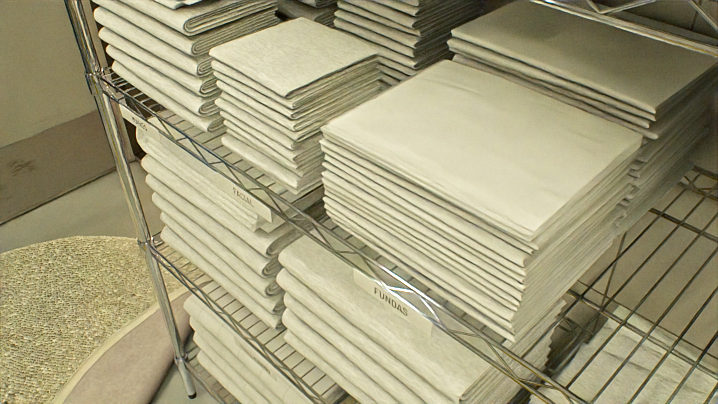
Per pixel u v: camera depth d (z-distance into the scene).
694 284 0.960
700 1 0.774
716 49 0.355
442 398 0.820
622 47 0.738
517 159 0.615
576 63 0.710
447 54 0.895
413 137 0.647
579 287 1.129
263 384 1.291
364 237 0.728
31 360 1.738
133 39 0.928
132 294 1.920
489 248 0.579
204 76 0.875
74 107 2.193
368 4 0.860
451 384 0.785
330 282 0.912
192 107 0.893
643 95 0.655
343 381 1.006
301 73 0.739
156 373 1.659
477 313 0.644
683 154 0.803
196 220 1.118
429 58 0.872
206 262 1.209
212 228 1.088
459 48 0.777
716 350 0.986
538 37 0.762
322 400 1.018
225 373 1.410
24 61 2.008
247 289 1.107
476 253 0.599
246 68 0.753
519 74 0.742
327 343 0.998
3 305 1.895
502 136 0.646
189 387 1.615
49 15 2.002
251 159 0.833
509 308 0.603
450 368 0.796
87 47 1.040
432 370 0.801
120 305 1.886
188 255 1.237
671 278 0.984
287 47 0.790
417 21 0.828
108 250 2.071
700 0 0.774
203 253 1.177
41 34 2.009
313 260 0.948
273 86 0.722
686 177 0.855
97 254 2.056
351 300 0.884
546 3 0.416
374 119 0.679
